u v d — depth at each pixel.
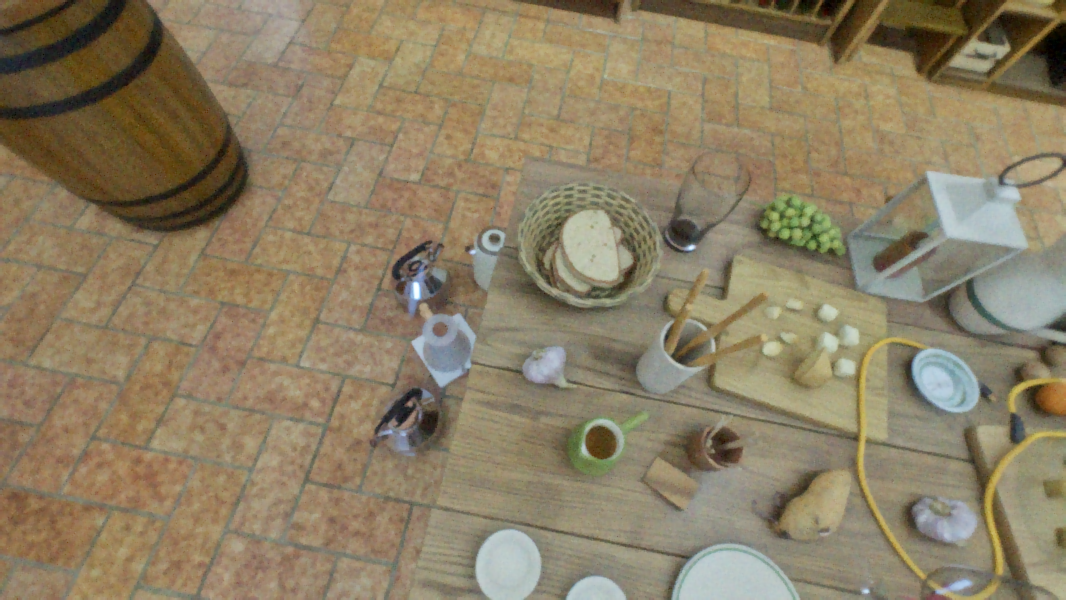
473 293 1.543
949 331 0.732
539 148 1.838
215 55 1.934
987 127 2.080
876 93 2.124
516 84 1.985
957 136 2.039
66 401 1.308
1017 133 2.075
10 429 1.266
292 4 2.107
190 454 1.271
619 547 0.567
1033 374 0.682
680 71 2.095
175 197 1.415
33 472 1.226
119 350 1.380
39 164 1.207
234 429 1.307
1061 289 0.604
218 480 1.249
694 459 0.601
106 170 1.239
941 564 0.584
